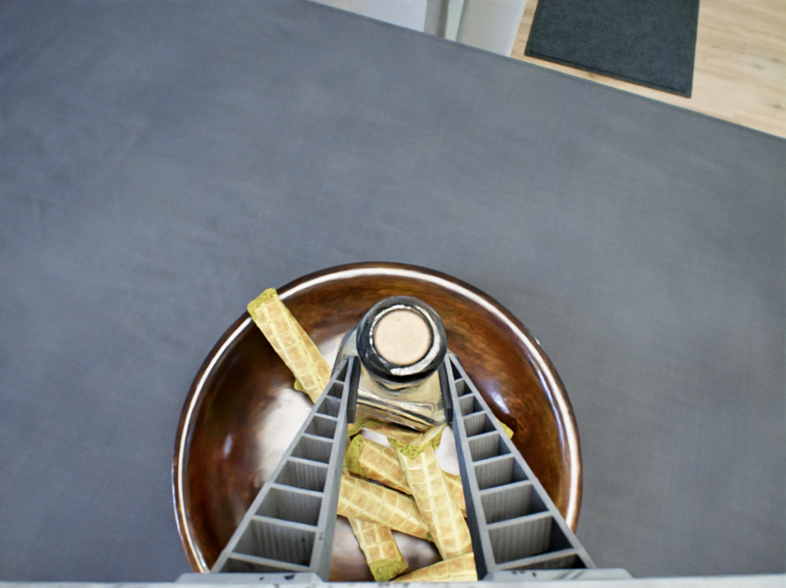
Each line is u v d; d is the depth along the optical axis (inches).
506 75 24.87
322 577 3.81
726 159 23.59
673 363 19.87
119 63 24.19
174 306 19.88
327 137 23.09
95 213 21.22
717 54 75.29
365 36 25.43
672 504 17.96
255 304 15.61
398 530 16.49
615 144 23.62
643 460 18.48
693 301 20.87
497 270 21.02
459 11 61.71
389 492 15.21
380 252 21.10
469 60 25.13
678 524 17.72
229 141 22.80
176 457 14.90
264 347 17.32
